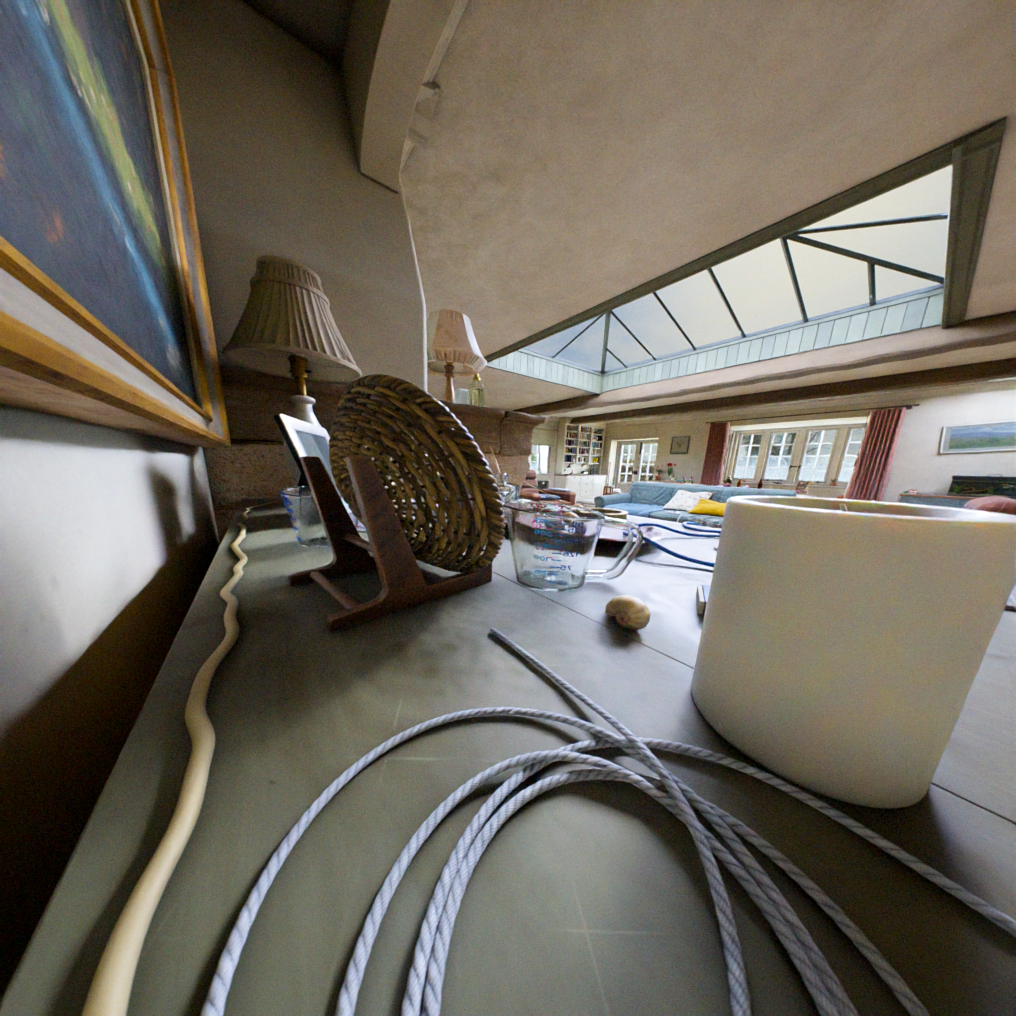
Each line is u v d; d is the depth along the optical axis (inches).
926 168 48.55
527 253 71.06
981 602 3.08
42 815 6.44
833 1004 2.26
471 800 3.67
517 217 60.85
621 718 4.93
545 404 239.02
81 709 8.04
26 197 7.01
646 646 6.96
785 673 3.85
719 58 36.70
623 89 39.91
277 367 29.99
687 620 8.20
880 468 188.83
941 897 2.92
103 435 11.09
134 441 13.79
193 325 24.43
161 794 3.66
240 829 3.33
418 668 6.02
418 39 28.74
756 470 271.18
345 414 8.53
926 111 41.54
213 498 31.46
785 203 56.25
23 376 4.30
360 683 5.57
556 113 42.80
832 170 49.92
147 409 7.90
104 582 9.90
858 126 43.52
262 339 23.11
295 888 2.88
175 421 10.47
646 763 4.01
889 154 47.22
